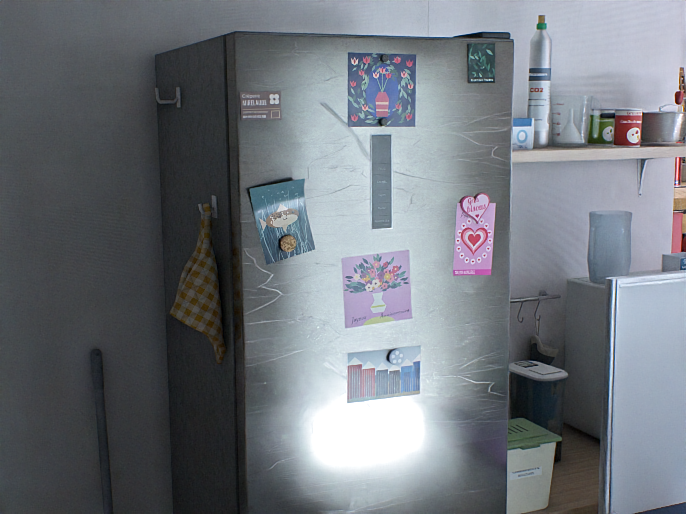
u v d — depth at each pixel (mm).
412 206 1854
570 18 2741
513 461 2177
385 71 1790
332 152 1769
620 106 2858
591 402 2703
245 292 1735
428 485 1958
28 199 2196
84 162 2236
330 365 1827
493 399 1996
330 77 1747
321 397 1829
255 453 1788
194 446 2155
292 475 1826
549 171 2784
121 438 2363
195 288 1819
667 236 3003
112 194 2272
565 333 2793
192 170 1997
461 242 1911
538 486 2223
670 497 2237
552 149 2557
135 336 2342
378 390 1878
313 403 1823
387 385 1885
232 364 1821
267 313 1759
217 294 1841
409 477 1936
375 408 1882
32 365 2250
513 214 2753
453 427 1964
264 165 1717
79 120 2218
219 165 1806
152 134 2292
